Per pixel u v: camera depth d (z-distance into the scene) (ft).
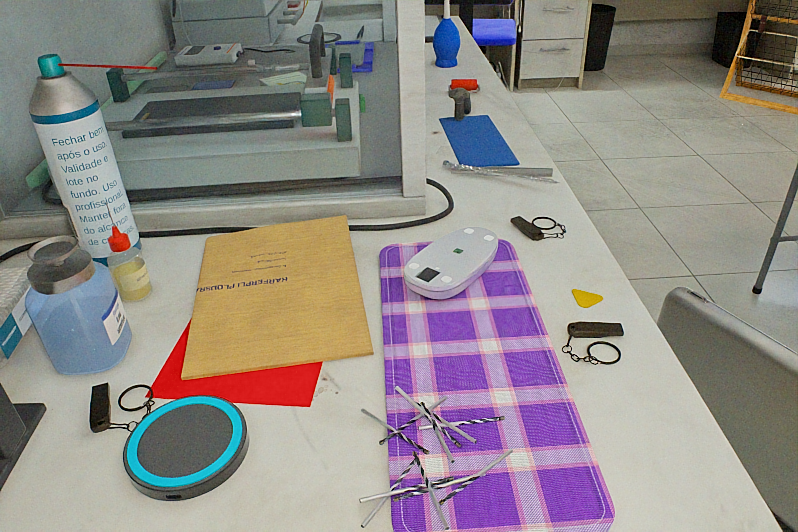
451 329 1.607
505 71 11.625
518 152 2.584
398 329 1.615
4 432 1.255
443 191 2.176
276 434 1.346
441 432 1.319
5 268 1.773
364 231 2.075
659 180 8.096
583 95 11.073
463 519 1.140
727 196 7.665
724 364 3.785
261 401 1.428
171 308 1.749
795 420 3.441
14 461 1.283
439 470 1.236
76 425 1.383
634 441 1.292
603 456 1.263
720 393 3.861
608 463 1.248
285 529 1.149
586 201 7.665
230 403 1.379
